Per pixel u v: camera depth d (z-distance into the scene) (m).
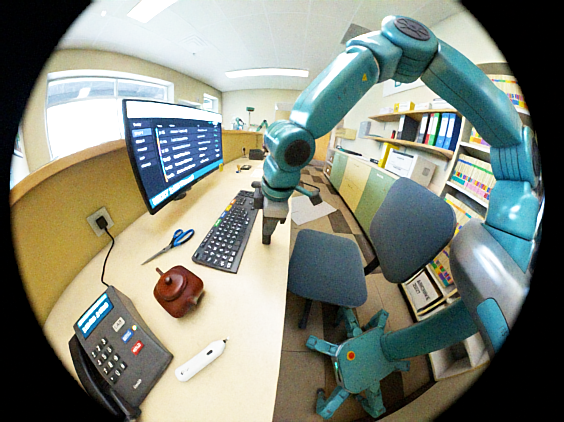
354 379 0.174
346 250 0.639
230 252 0.307
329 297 0.415
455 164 0.355
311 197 0.241
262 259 0.315
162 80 1.518
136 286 0.160
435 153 0.624
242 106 4.271
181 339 0.114
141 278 0.183
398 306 0.583
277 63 2.082
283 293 0.237
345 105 0.129
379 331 0.346
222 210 0.494
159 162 0.266
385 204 0.499
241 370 0.096
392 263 0.331
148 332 0.087
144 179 0.222
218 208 0.504
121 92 1.186
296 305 0.735
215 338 0.136
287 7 0.550
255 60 1.955
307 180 3.128
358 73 0.096
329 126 0.148
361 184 1.574
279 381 0.290
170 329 0.121
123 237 0.259
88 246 0.129
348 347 0.320
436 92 0.066
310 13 0.605
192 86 2.472
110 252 0.191
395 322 0.479
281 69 2.282
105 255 0.173
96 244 0.162
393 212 0.420
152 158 0.238
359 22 0.522
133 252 0.232
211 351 0.105
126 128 0.141
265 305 0.210
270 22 0.839
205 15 0.522
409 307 0.528
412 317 0.449
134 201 0.341
